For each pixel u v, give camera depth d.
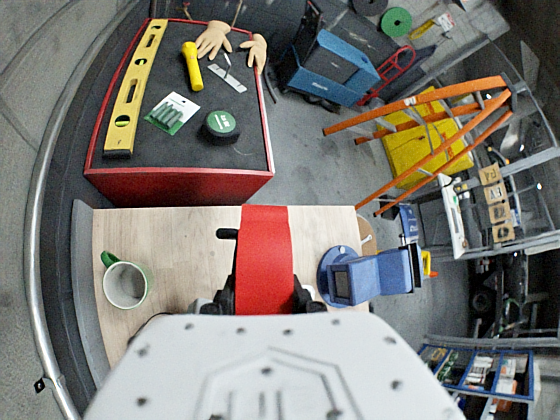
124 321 0.306
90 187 0.332
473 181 1.677
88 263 0.283
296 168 1.733
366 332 0.057
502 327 2.592
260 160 0.470
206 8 1.182
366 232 1.060
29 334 0.093
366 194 2.093
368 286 0.416
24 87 0.079
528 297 5.272
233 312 0.112
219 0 1.120
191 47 0.415
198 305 0.305
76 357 0.177
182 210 0.409
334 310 0.513
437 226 2.972
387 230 2.136
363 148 2.302
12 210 0.101
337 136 2.117
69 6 0.077
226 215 0.448
